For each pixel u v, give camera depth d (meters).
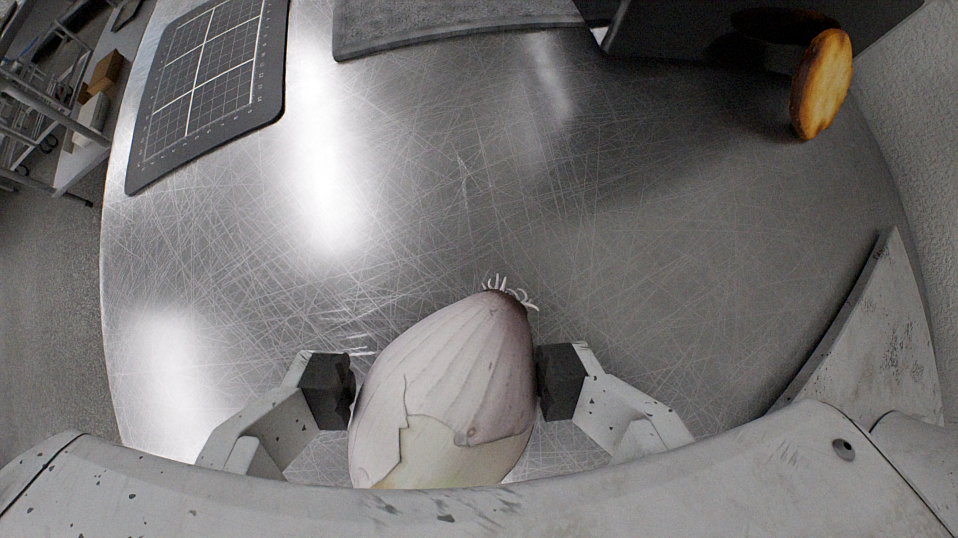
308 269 0.126
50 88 1.024
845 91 0.122
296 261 0.127
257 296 0.124
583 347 0.088
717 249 0.132
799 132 0.141
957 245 0.105
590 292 0.127
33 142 0.921
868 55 0.138
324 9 0.153
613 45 0.132
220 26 0.150
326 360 0.080
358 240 0.129
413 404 0.071
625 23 0.117
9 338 0.874
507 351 0.082
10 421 0.775
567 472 0.115
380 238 0.129
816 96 0.121
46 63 1.302
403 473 0.069
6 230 0.997
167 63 0.145
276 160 0.134
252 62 0.143
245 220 0.129
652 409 0.064
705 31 0.119
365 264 0.127
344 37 0.143
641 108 0.144
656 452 0.053
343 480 0.112
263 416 0.059
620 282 0.128
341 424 0.077
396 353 0.083
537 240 0.130
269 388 0.117
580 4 0.138
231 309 0.122
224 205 0.130
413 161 0.135
